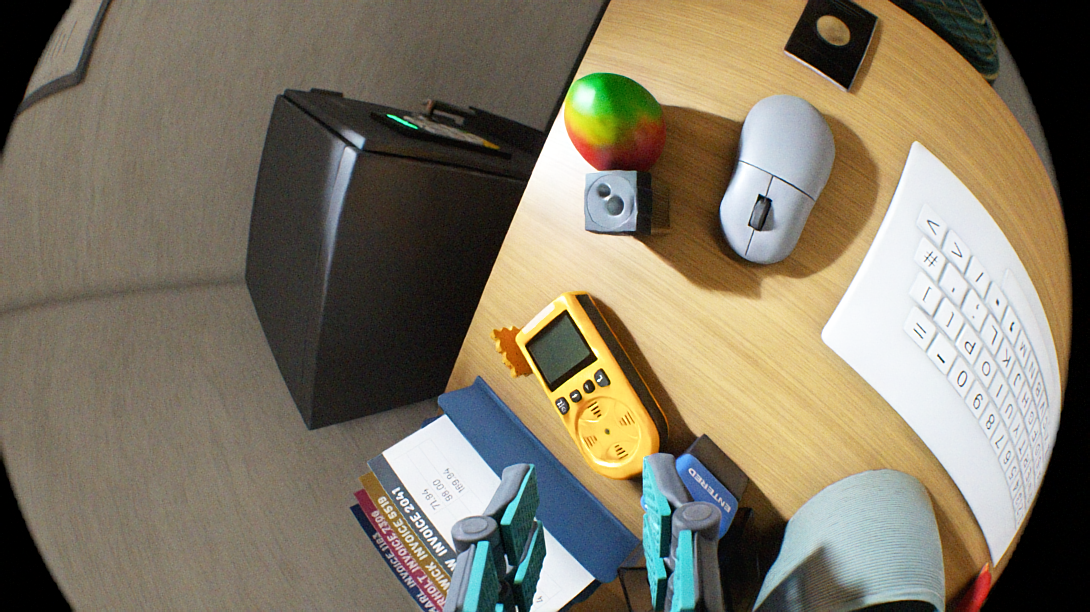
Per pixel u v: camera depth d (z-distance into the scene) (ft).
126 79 0.969
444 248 1.497
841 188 0.630
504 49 2.755
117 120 1.064
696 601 0.234
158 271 1.773
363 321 1.406
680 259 0.892
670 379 0.930
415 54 2.315
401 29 2.121
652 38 0.852
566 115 0.773
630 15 0.875
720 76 0.764
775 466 0.762
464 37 2.466
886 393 0.541
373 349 1.522
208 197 1.850
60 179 0.826
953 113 0.371
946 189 0.422
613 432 0.909
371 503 1.147
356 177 1.071
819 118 0.573
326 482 1.490
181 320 1.750
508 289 1.231
